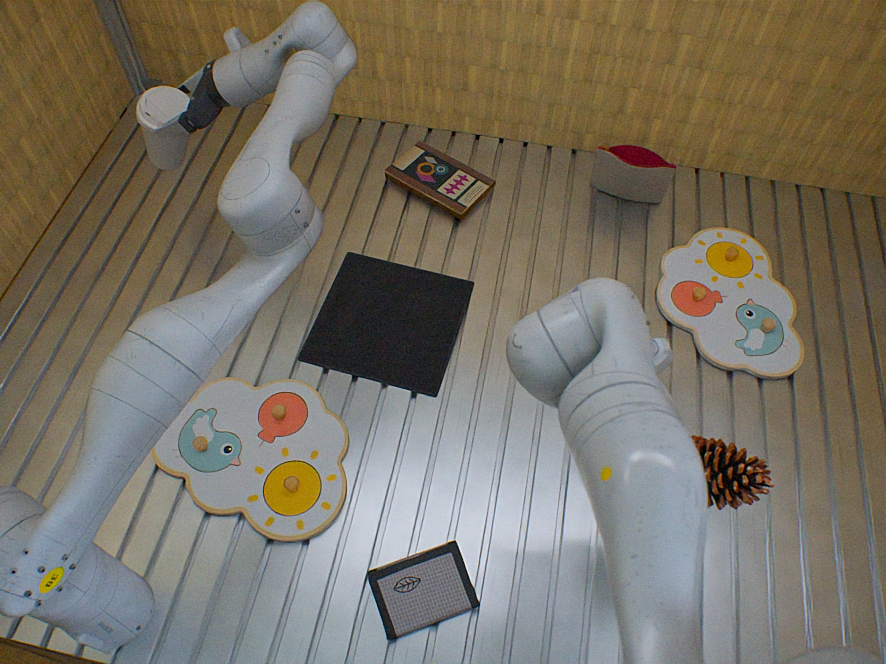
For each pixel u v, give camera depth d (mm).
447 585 893
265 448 994
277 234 743
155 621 875
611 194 1283
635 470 377
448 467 994
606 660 859
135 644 860
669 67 1167
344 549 929
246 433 1006
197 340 691
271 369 1077
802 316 1146
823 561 928
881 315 1150
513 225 1243
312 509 947
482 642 869
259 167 734
